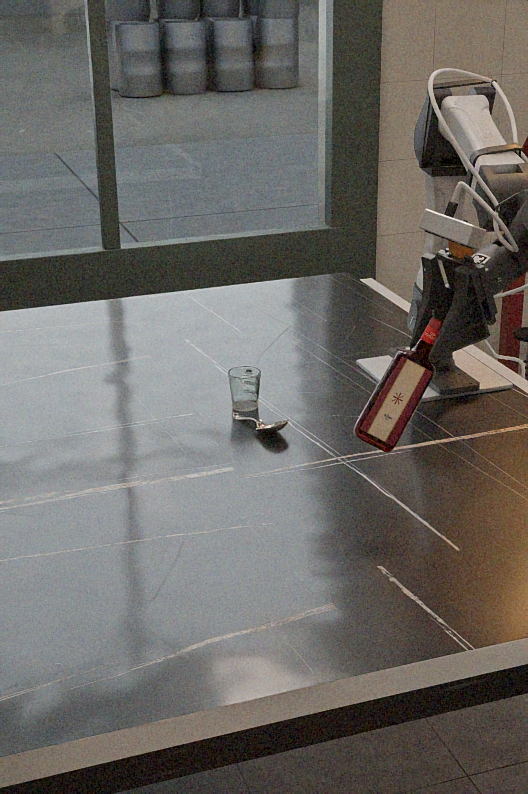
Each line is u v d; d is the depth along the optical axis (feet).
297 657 3.912
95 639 4.027
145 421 5.744
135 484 5.112
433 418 5.725
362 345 6.700
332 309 7.312
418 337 4.847
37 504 4.954
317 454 5.366
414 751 7.472
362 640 3.997
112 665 3.887
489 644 3.966
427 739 7.577
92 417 5.800
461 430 5.589
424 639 3.998
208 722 3.685
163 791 7.169
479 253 4.796
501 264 4.755
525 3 9.990
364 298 7.509
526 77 10.243
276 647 3.966
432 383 5.987
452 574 4.384
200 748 3.753
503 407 5.838
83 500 4.981
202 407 5.896
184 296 7.606
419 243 10.497
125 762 3.675
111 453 5.410
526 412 5.776
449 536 4.648
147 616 4.153
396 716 3.979
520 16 10.018
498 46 10.053
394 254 10.456
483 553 4.523
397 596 4.249
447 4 9.769
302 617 4.132
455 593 4.262
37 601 4.256
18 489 5.086
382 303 7.408
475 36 9.952
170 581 4.367
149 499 4.979
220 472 5.209
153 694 3.740
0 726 3.608
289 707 3.770
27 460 5.355
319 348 6.665
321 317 7.172
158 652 3.951
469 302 4.723
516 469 5.193
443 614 4.137
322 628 4.067
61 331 7.003
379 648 3.953
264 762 7.395
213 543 4.624
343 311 7.272
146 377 6.289
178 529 4.733
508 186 4.870
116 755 3.614
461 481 5.092
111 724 3.607
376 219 10.077
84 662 3.906
